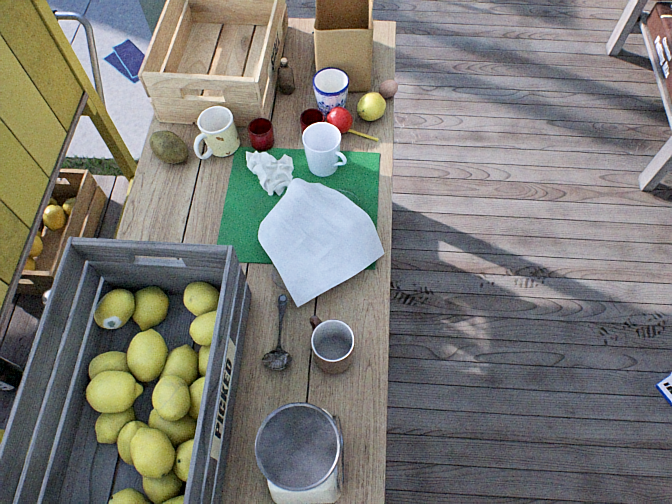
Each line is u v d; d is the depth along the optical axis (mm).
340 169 1275
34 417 860
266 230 1139
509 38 2665
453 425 1808
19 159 1206
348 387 1038
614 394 1848
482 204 2213
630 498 1689
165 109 1311
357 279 1144
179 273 1026
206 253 941
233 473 969
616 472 1726
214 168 1287
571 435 1784
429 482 1727
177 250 939
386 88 1339
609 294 2017
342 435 997
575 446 1767
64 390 949
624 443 1767
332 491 857
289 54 1461
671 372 1874
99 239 948
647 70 2551
